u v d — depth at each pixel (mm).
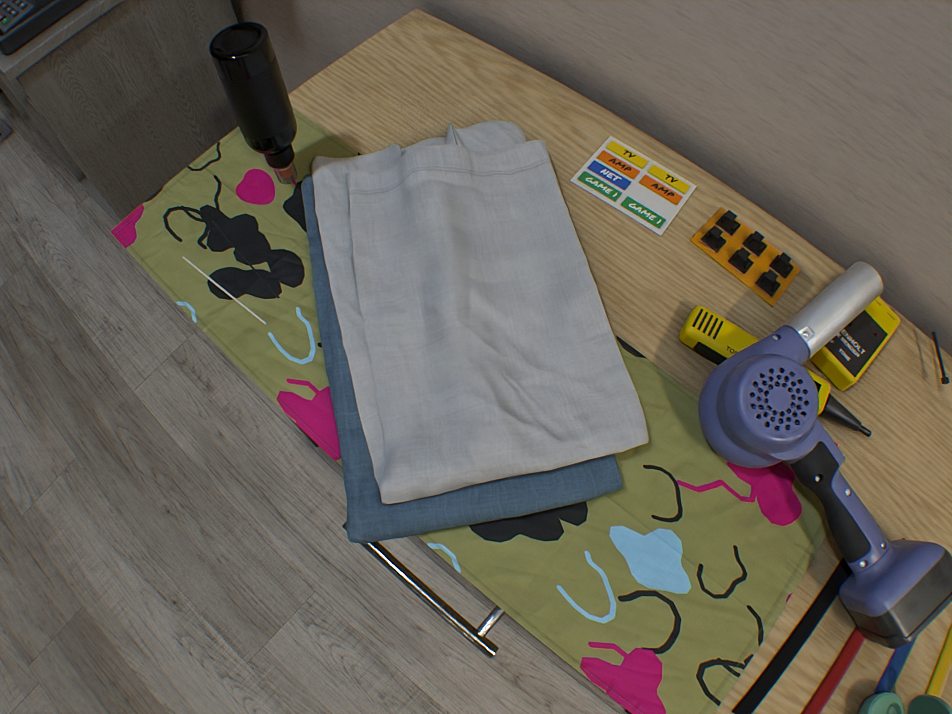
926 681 378
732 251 544
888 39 367
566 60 632
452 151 542
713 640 403
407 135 602
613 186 573
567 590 422
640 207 562
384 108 619
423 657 1062
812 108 464
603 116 615
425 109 618
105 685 1010
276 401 482
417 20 685
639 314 517
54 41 765
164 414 1257
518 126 591
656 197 569
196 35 991
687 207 566
